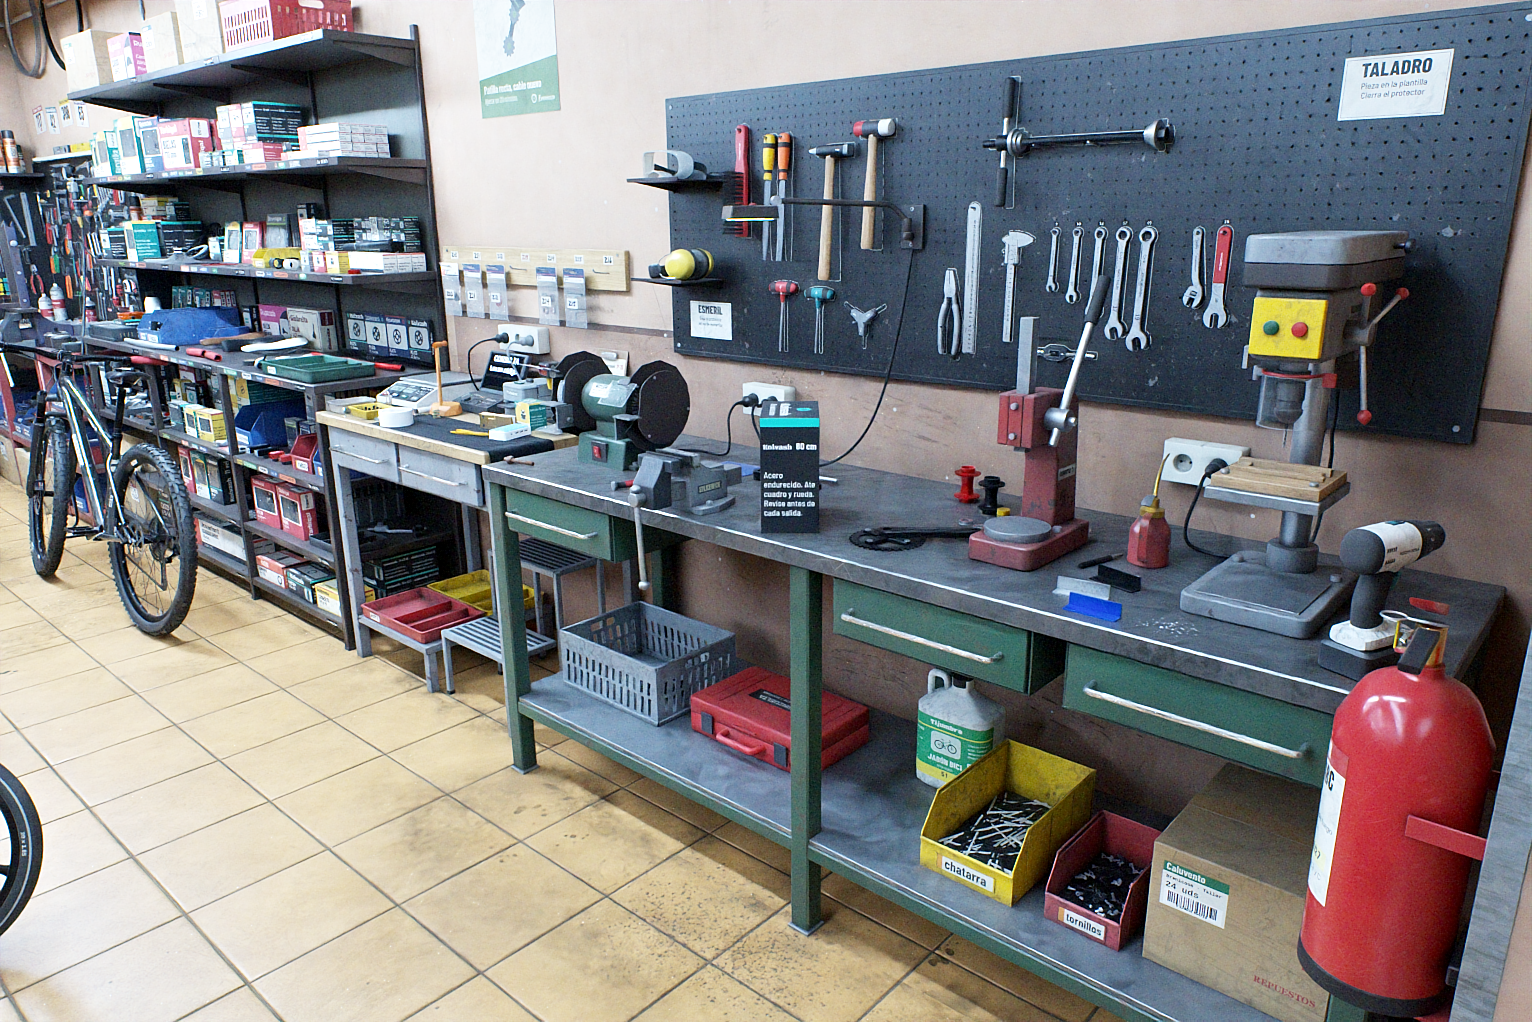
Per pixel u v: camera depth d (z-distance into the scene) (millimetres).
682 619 3026
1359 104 1791
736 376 2946
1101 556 1981
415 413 3476
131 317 5148
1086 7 2081
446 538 4081
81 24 5555
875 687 2849
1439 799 1135
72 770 3014
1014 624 1750
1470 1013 1062
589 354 2825
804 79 2573
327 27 3733
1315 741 1468
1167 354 2105
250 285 4938
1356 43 1777
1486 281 1727
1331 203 1853
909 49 2363
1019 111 2202
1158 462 2184
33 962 2237
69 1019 2076
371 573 4019
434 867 2551
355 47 3461
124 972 2204
